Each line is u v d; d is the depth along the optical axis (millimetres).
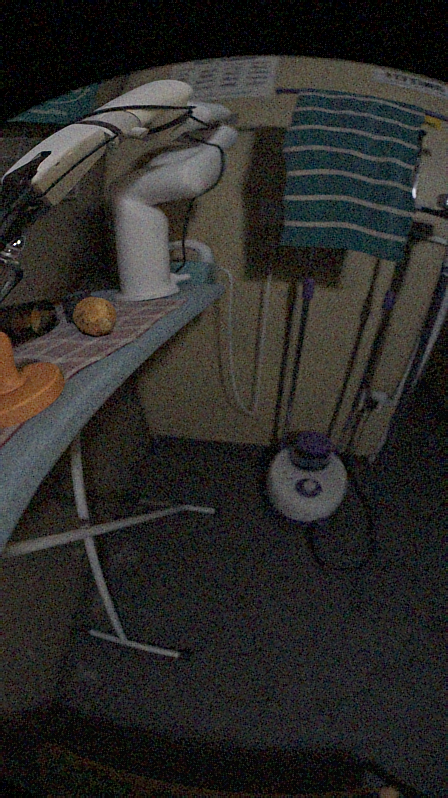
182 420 1200
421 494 1198
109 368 237
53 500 665
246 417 1154
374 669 647
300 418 1131
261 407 1103
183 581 866
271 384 1007
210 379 1010
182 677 607
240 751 396
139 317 347
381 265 608
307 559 960
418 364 652
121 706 478
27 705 287
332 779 277
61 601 648
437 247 521
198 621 765
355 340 826
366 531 1054
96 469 884
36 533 586
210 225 547
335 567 939
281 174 401
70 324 345
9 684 285
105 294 505
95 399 218
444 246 512
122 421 1020
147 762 297
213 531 1022
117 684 543
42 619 537
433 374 1752
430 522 1088
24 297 404
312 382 982
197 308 411
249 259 637
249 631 753
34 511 584
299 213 365
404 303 694
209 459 1283
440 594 846
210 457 1292
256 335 849
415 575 911
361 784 235
